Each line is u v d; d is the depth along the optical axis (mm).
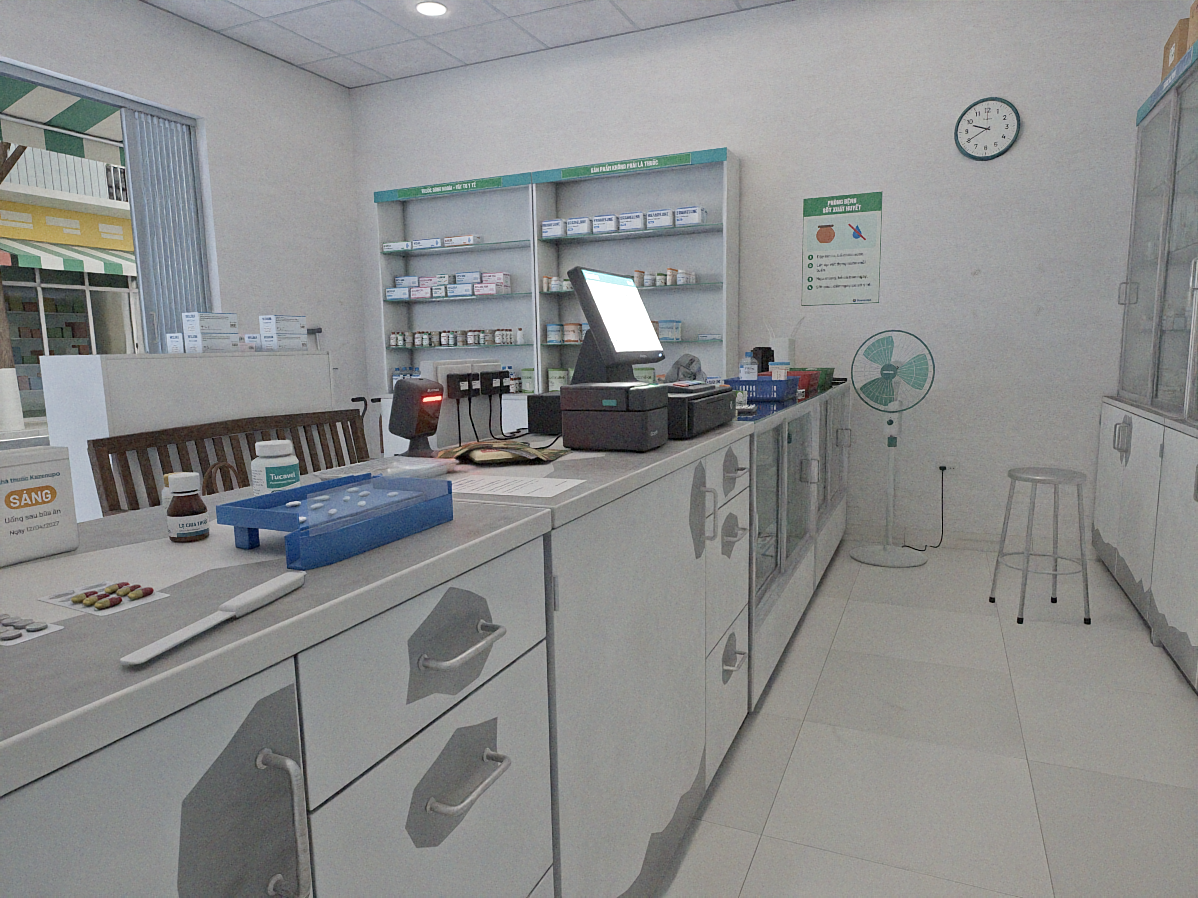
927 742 2195
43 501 818
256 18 4280
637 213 4417
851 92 4130
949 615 3204
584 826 1189
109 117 5204
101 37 3859
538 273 4709
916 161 4048
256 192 4759
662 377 4491
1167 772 2020
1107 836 1766
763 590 2508
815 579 3338
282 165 4936
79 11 3758
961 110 3932
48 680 509
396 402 1433
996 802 1904
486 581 899
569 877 1145
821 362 4387
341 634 682
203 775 557
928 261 4090
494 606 918
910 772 2044
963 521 4195
